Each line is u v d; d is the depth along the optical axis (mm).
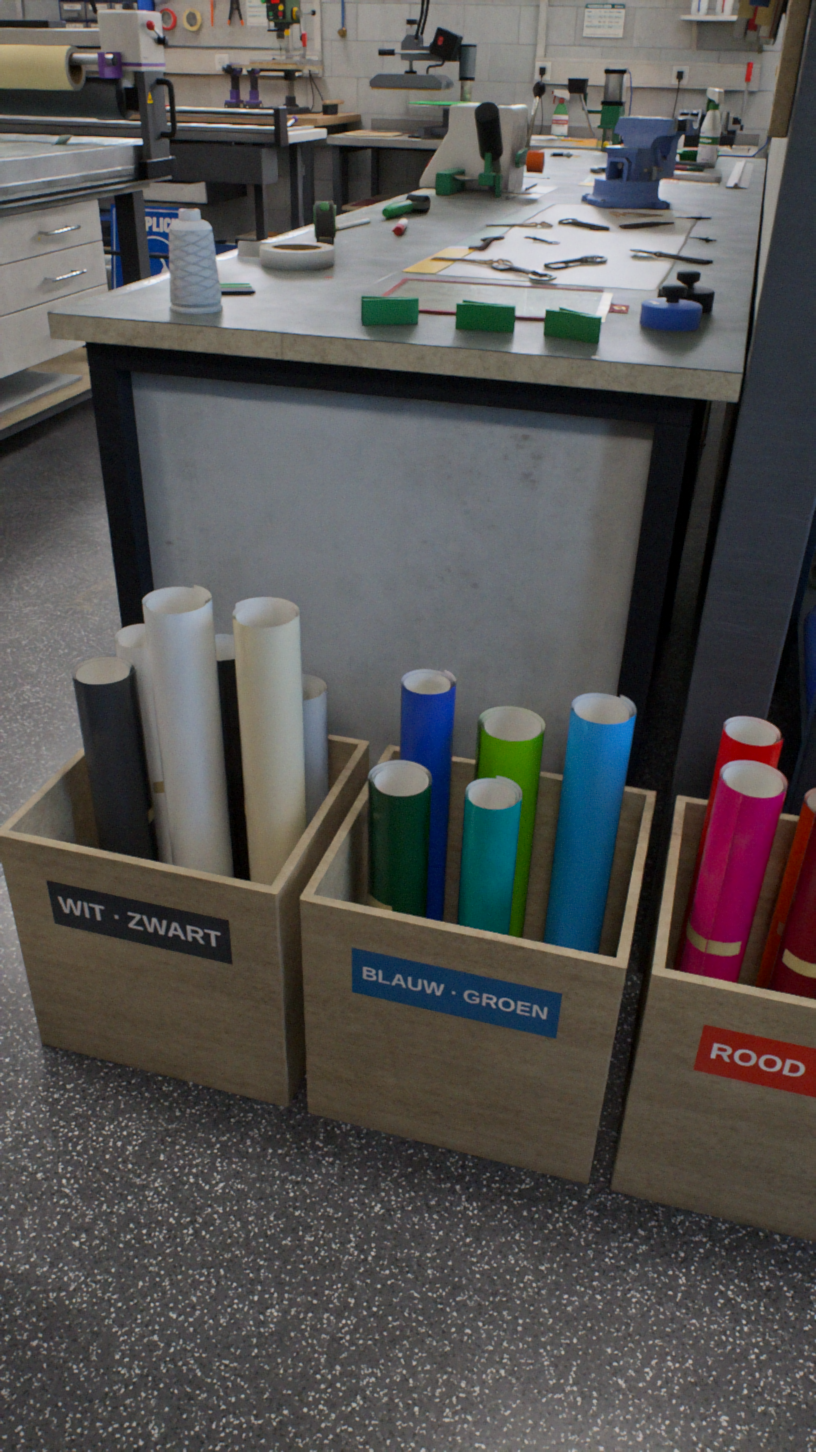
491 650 1503
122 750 1363
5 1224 1259
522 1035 1224
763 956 1401
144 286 1517
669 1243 1259
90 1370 1121
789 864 1315
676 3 5646
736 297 1556
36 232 3380
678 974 1125
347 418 1391
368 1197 1302
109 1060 1467
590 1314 1185
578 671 1482
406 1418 1089
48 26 3622
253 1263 1226
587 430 1314
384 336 1277
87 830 1494
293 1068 1401
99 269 3748
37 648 2479
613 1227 1275
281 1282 1208
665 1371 1134
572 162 3700
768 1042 1129
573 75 5894
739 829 1166
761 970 1407
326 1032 1314
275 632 1208
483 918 1333
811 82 1020
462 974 1201
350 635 1555
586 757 1286
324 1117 1399
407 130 6289
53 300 3532
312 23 6163
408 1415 1091
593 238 2050
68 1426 1074
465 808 1275
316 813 1351
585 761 1289
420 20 5712
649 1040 1175
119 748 1360
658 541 1318
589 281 1636
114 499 1502
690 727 1400
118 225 3999
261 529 1508
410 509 1431
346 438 1405
